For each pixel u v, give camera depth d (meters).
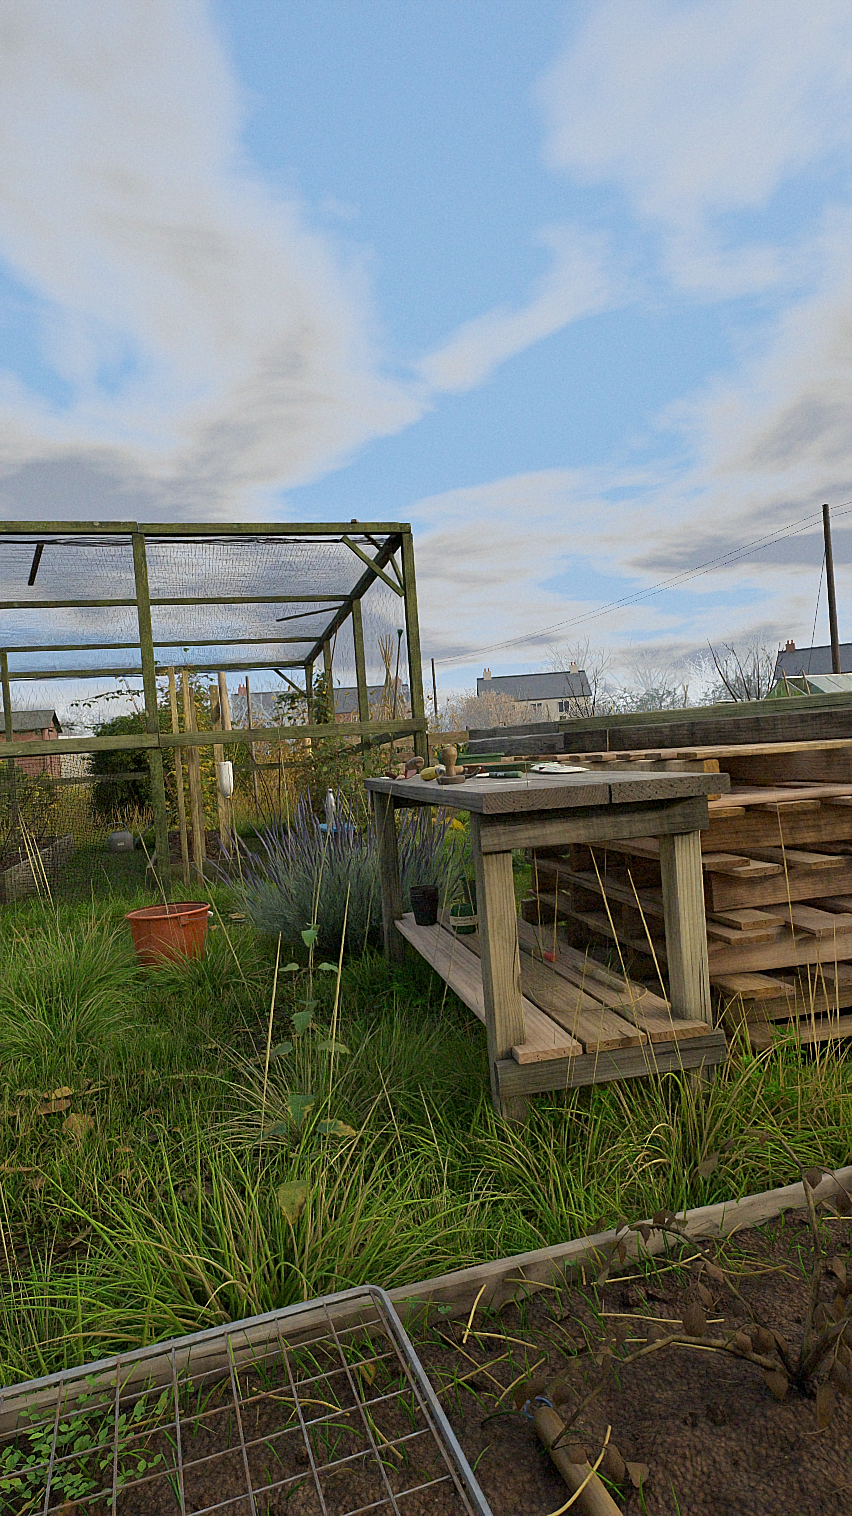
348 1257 1.216
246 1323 0.864
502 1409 0.873
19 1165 1.697
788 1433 0.806
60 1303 1.274
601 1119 1.462
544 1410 0.835
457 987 1.933
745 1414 0.834
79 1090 2.055
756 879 1.871
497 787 1.603
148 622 4.509
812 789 1.913
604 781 1.545
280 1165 1.524
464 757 2.694
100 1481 0.821
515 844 1.509
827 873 1.915
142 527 4.502
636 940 2.164
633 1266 1.095
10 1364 1.088
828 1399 0.738
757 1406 0.841
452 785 1.875
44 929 4.275
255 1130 1.736
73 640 7.086
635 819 1.557
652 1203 1.275
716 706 2.499
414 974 2.808
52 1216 1.509
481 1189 1.420
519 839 1.511
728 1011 1.834
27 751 4.324
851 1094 1.525
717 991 1.854
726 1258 1.057
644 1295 1.026
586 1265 1.080
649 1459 0.795
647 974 2.232
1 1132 1.811
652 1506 0.756
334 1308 0.992
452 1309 1.025
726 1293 1.037
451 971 2.075
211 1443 0.861
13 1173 1.607
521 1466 0.801
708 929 1.776
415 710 4.899
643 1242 1.106
